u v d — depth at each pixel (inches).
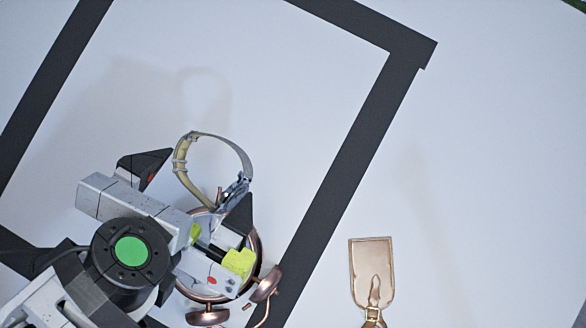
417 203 34.70
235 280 24.24
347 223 34.60
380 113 35.08
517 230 34.61
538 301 34.29
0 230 34.45
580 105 35.20
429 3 35.63
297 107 35.10
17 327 20.14
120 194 21.92
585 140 35.04
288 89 35.18
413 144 34.97
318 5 35.57
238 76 35.22
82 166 34.78
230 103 35.10
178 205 34.63
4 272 34.27
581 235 34.60
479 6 35.63
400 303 34.26
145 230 20.76
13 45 35.33
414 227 34.60
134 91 35.13
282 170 34.81
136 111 35.04
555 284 34.37
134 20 35.46
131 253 20.12
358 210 34.66
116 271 19.60
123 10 35.51
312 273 34.37
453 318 34.20
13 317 20.24
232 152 34.88
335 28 35.47
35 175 34.72
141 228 20.67
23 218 34.52
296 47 35.37
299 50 35.36
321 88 35.19
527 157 34.94
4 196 34.61
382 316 34.13
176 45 35.35
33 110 35.01
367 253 34.34
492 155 34.94
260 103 35.11
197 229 24.46
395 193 34.74
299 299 34.25
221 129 34.98
